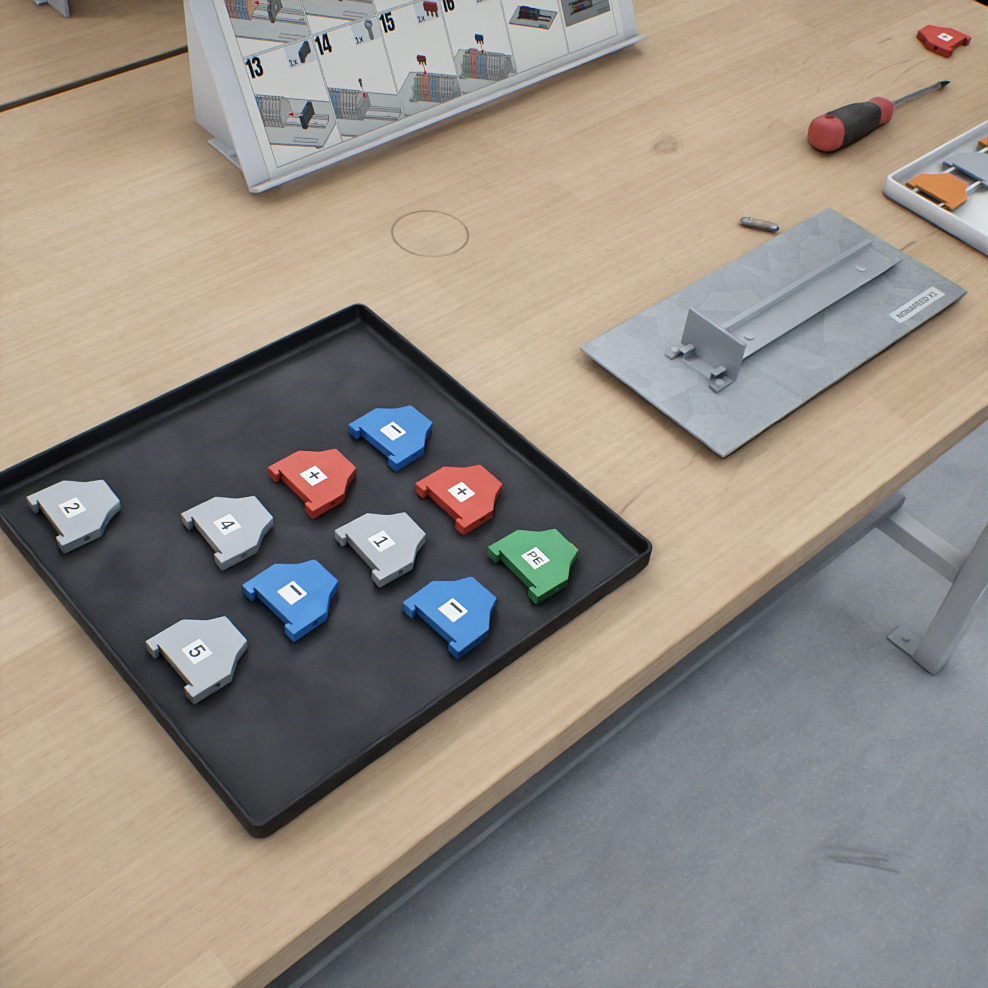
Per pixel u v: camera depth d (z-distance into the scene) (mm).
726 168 1120
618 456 862
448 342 927
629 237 1036
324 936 644
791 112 1196
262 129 1012
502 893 1549
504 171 1085
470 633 735
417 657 731
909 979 1523
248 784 667
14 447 818
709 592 788
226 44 979
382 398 876
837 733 1752
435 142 1107
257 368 883
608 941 1521
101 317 912
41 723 684
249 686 708
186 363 887
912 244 1065
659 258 1020
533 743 703
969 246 1071
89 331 900
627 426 883
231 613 741
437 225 1024
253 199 1026
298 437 843
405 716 704
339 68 1045
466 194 1057
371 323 921
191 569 760
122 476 806
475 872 1565
